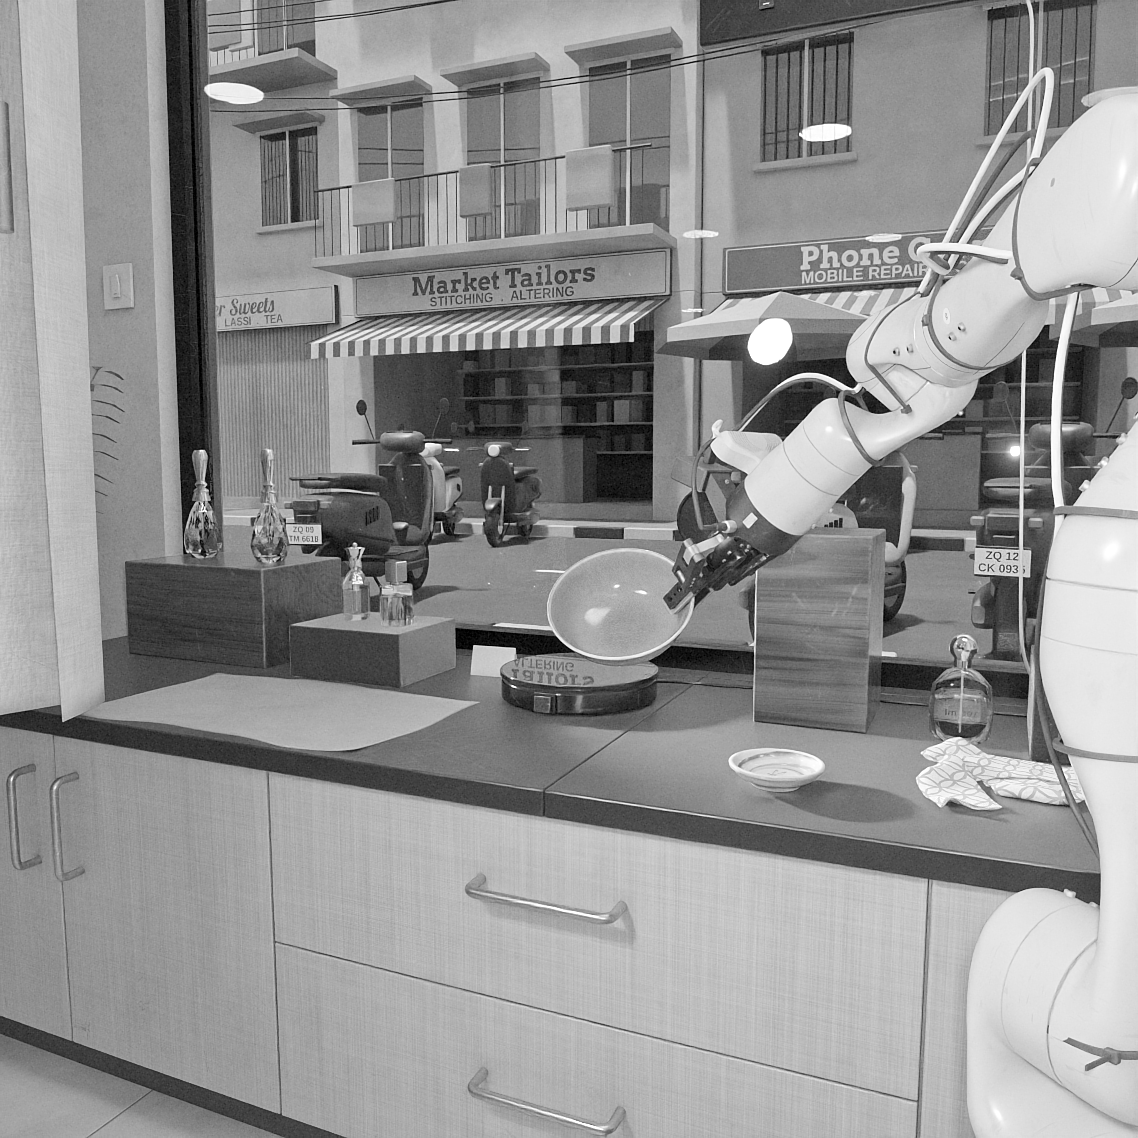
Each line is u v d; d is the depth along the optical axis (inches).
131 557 76.89
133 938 49.61
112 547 77.65
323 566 65.40
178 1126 50.56
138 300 74.10
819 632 46.69
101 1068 55.08
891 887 33.82
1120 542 18.33
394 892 42.56
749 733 46.41
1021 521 51.10
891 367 30.16
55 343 44.40
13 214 42.82
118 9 72.31
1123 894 18.31
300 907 44.83
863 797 37.53
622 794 37.91
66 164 45.26
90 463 47.37
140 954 49.52
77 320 46.16
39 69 43.29
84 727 48.80
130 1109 51.86
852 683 46.28
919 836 33.59
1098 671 18.58
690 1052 37.52
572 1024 39.54
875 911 34.12
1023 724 47.89
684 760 42.22
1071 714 19.11
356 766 42.06
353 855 43.28
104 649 66.85
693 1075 37.56
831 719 46.84
